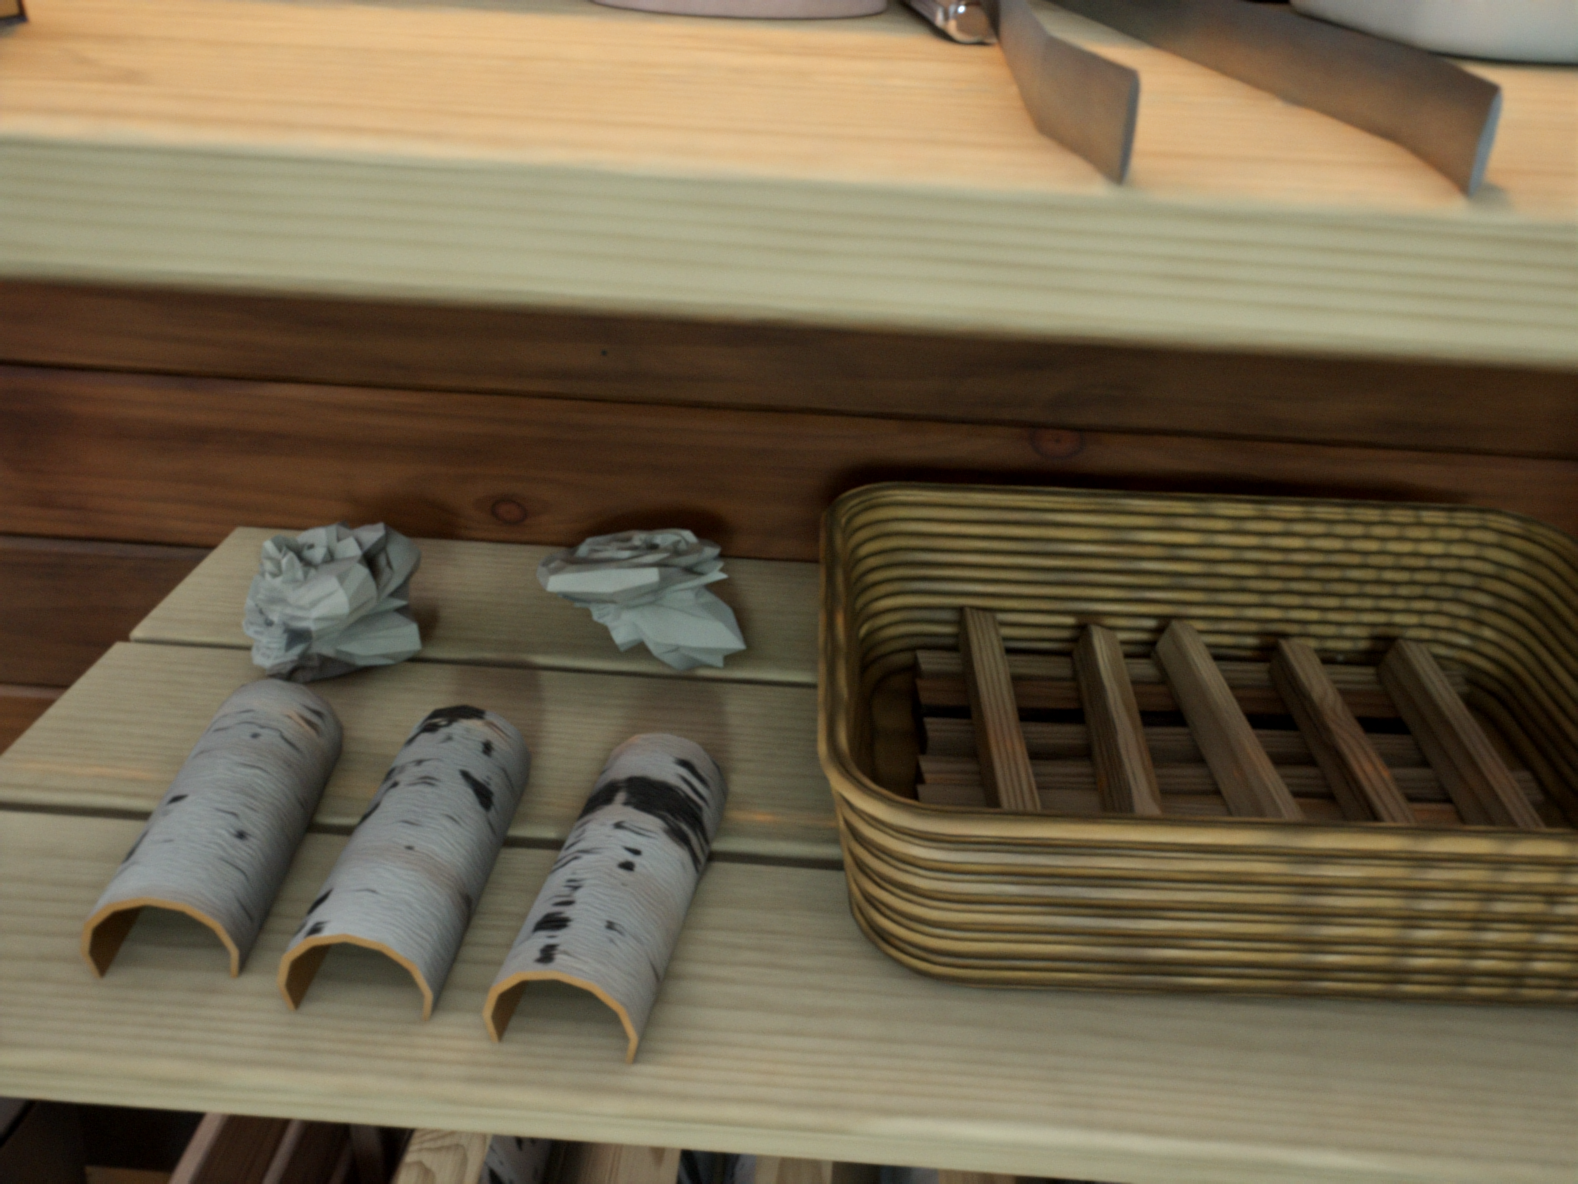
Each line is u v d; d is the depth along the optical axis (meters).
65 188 0.210
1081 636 0.517
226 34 0.297
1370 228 0.201
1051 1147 0.351
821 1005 0.386
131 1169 0.899
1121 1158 0.350
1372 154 0.224
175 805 0.407
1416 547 0.526
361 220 0.209
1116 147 0.194
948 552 0.527
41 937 0.397
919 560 0.528
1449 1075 0.372
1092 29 0.389
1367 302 0.206
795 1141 0.355
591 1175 0.672
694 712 0.515
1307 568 0.529
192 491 0.641
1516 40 0.349
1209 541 0.525
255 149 0.206
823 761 0.362
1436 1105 0.363
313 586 0.495
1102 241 0.204
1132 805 0.415
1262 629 0.538
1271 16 0.282
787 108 0.240
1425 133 0.218
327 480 0.633
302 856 0.433
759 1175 0.645
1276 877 0.356
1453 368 0.575
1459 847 0.341
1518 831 0.344
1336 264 0.204
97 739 0.484
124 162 0.207
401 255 0.212
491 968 0.393
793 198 0.204
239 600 0.576
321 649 0.513
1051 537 0.525
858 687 0.479
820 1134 0.353
